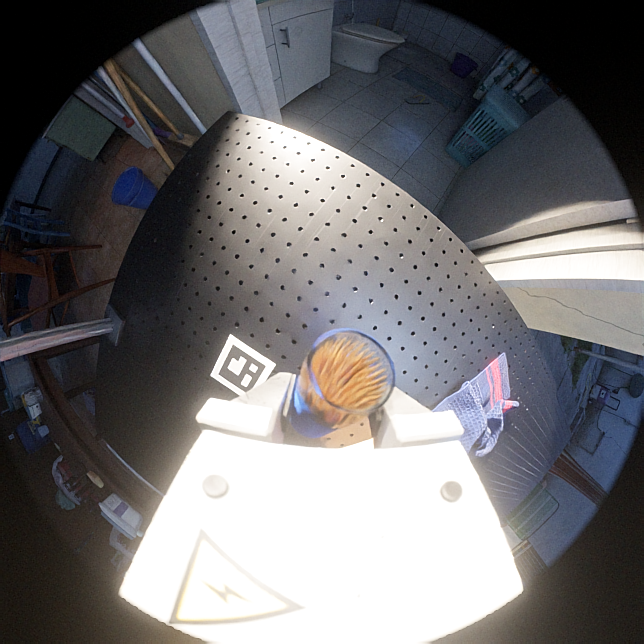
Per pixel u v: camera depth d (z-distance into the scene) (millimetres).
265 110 392
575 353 1106
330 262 256
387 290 261
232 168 236
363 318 265
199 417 54
